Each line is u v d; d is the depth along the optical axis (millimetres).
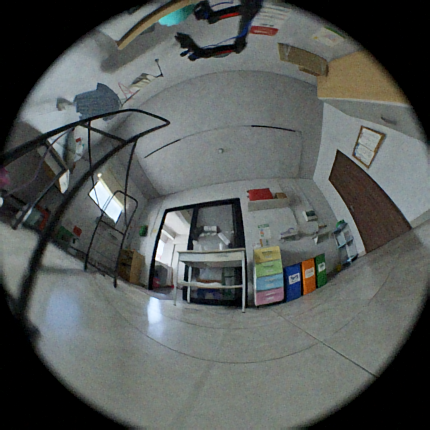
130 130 1215
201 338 271
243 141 1852
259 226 1896
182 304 1112
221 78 559
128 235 2315
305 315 262
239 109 1204
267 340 185
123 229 2181
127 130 1173
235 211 2253
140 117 1034
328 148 986
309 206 1815
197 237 1538
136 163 2096
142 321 267
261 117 1275
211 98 1005
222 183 2824
